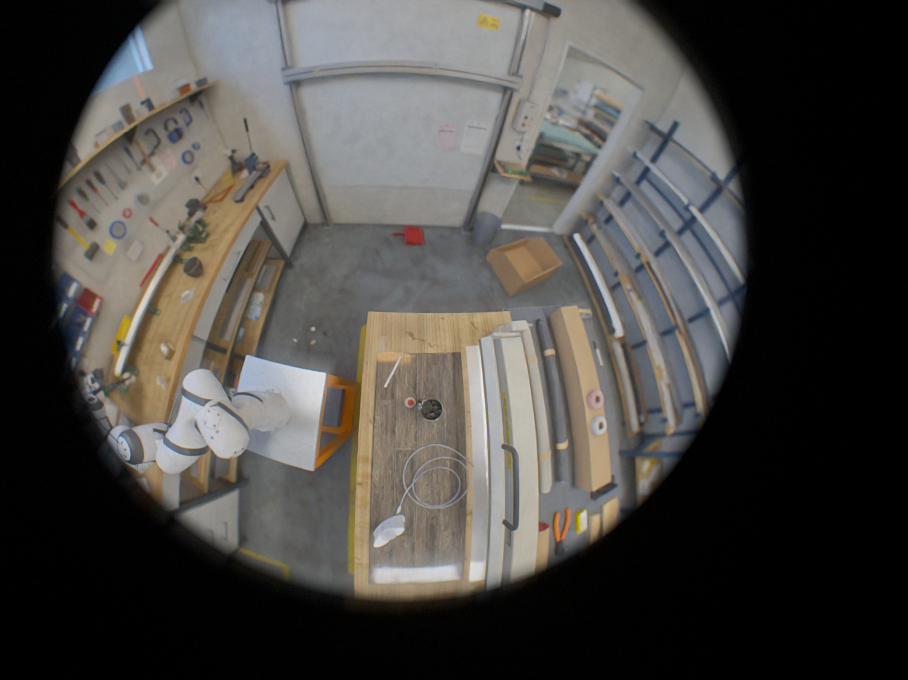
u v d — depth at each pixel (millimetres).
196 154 1168
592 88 3425
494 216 2154
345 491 892
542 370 768
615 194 1716
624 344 1337
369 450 539
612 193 1760
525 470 420
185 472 495
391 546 306
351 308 1778
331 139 1568
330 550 563
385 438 567
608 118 2966
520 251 2217
